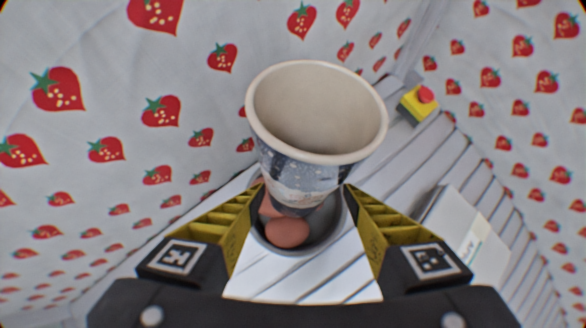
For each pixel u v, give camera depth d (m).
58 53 0.070
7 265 0.106
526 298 0.259
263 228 0.358
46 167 0.112
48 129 0.096
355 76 0.127
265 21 0.167
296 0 0.163
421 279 0.053
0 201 0.078
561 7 0.083
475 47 0.258
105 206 0.212
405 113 0.412
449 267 0.055
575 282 0.173
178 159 0.254
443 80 0.375
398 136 0.415
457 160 0.390
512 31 0.177
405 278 0.055
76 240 0.206
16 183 0.089
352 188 0.155
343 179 0.124
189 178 0.309
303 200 0.155
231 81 0.208
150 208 0.295
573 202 0.178
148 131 0.184
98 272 0.324
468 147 0.395
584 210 0.154
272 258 0.359
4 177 0.075
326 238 0.305
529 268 0.284
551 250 0.248
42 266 0.171
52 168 0.118
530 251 0.295
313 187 0.124
